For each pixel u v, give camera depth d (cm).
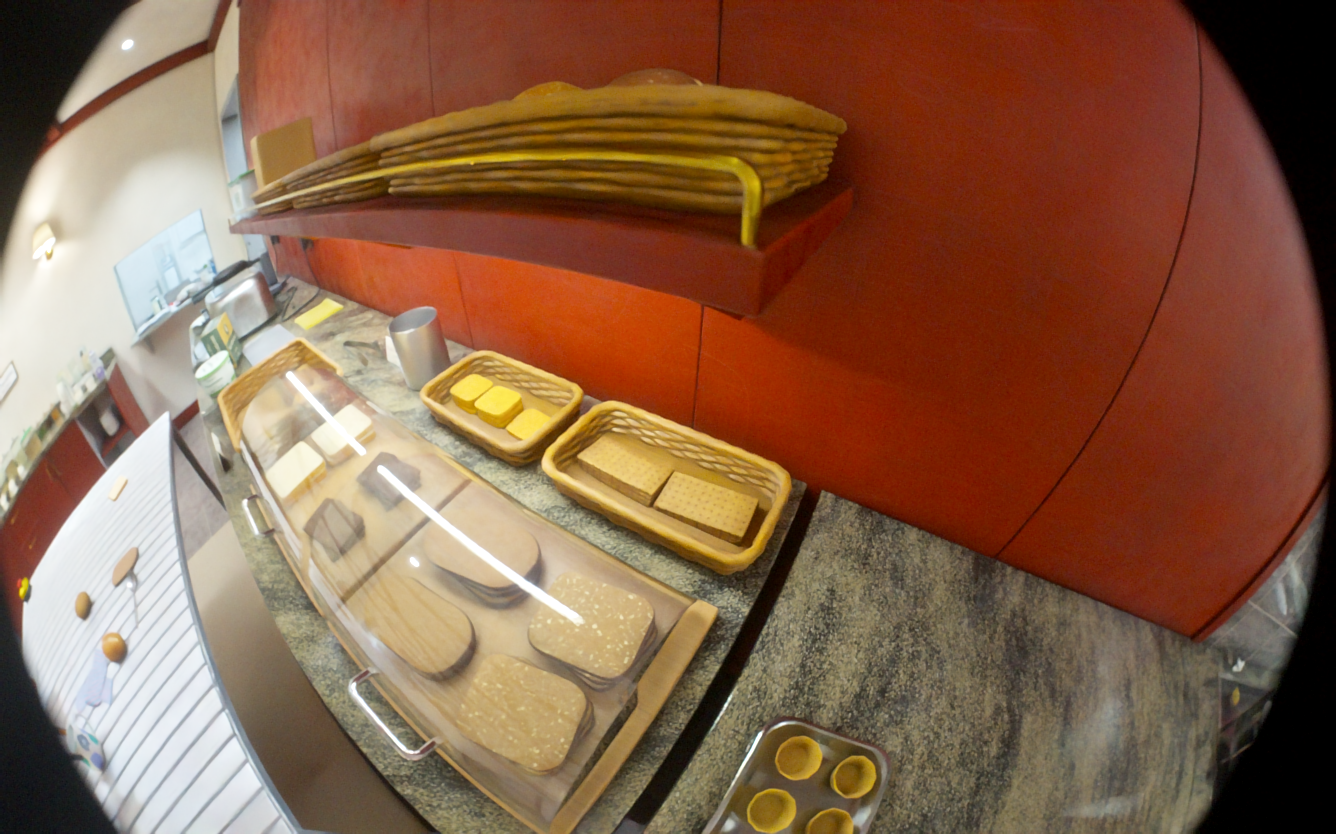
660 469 57.0
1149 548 28.7
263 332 100.0
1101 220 20.3
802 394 51.3
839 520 53.6
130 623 29.7
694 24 30.2
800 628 42.3
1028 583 42.6
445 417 61.4
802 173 22.4
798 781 29.1
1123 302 22.3
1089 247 22.5
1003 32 15.9
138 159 78.3
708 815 27.3
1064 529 37.8
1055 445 34.5
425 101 51.6
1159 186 13.4
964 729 29.9
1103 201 19.1
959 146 25.8
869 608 43.5
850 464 53.2
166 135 92.0
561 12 34.1
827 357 46.6
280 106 75.4
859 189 33.9
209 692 30.7
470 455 61.6
